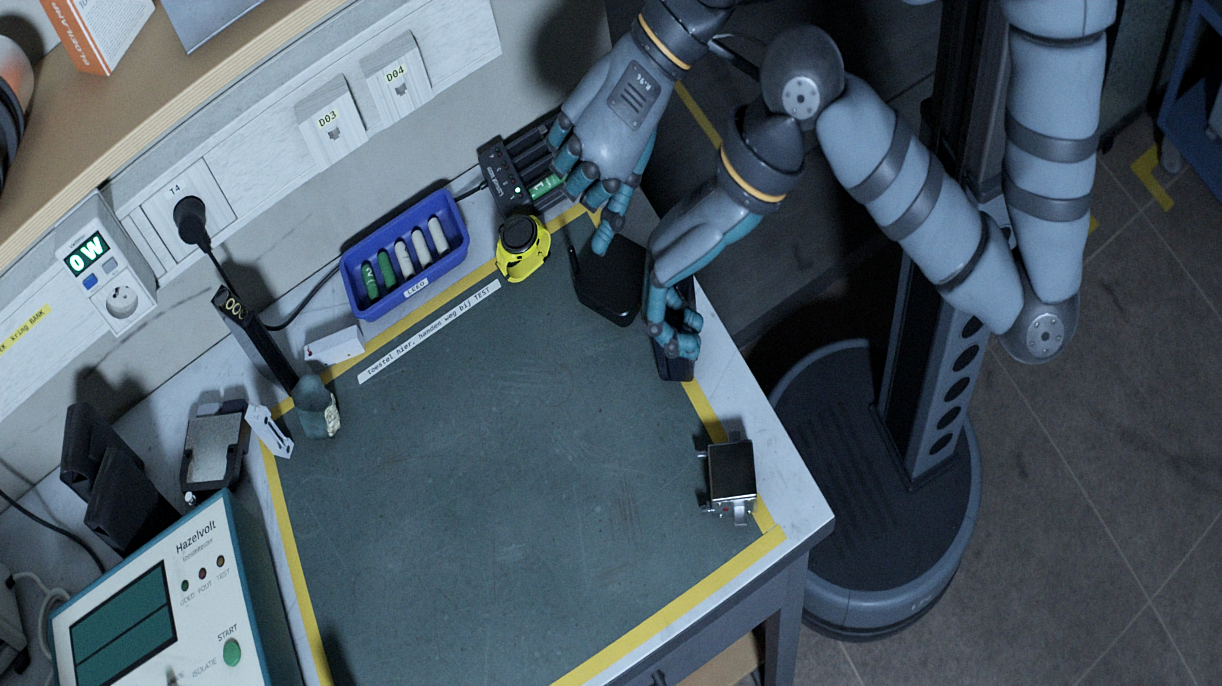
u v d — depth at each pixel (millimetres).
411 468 906
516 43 1009
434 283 1013
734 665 1426
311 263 1049
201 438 938
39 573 920
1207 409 1616
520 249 947
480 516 869
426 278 996
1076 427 1671
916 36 2249
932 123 996
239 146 832
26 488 985
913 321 1248
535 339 954
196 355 1032
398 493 895
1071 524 1580
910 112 2127
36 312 793
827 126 582
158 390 1017
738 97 2237
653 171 2167
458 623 820
